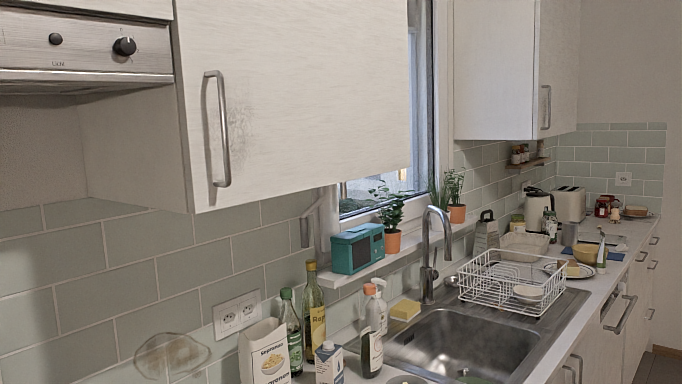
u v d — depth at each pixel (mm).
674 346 2979
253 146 778
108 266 958
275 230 1301
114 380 983
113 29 608
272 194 817
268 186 808
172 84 687
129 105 771
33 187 849
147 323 1030
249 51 758
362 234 1428
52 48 556
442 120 1994
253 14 759
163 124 717
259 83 778
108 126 827
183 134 691
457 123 2059
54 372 893
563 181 3242
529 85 1849
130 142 787
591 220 2823
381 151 1057
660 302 2991
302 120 860
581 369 1456
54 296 885
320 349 1194
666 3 2750
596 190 3122
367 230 1466
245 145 765
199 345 1137
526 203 2543
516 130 1906
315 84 880
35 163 849
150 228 1021
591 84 3053
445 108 2007
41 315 869
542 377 1232
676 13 2728
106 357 967
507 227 2643
